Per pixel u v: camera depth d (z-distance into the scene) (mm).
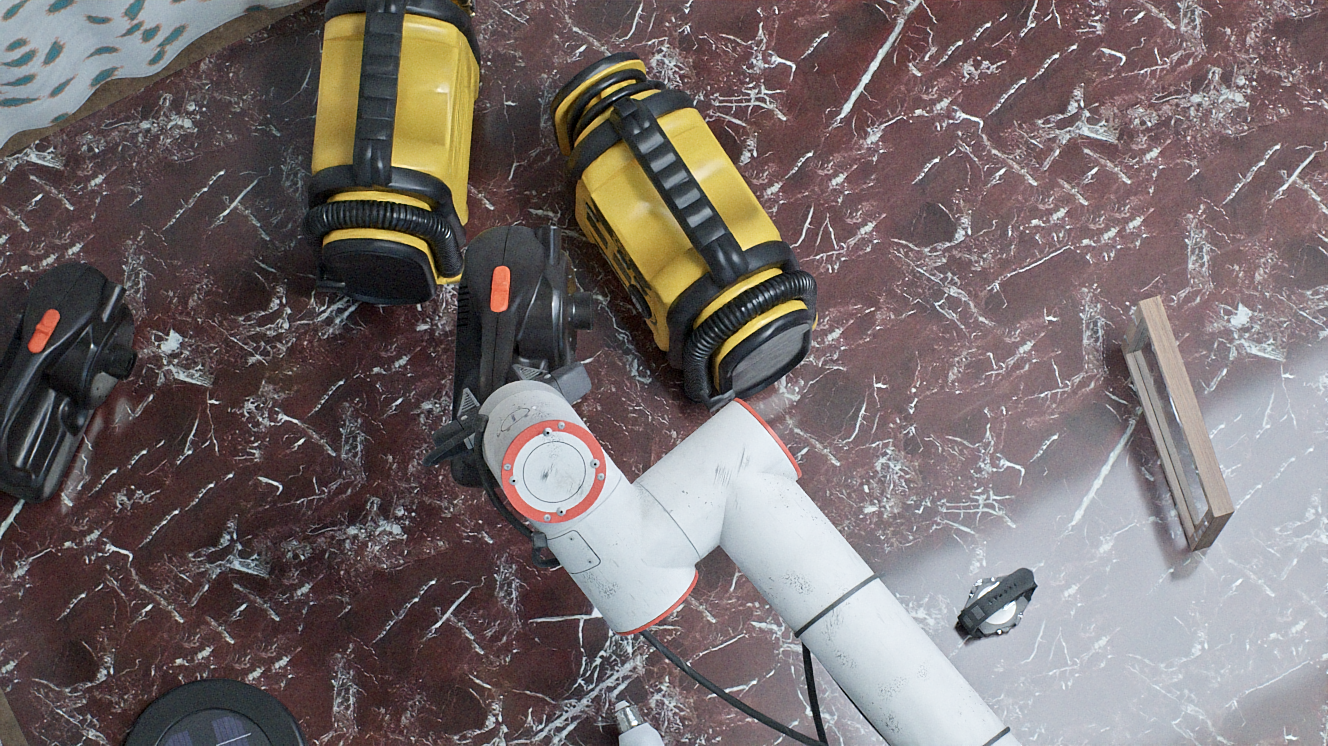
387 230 3111
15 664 3228
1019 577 3174
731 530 2596
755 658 3220
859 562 2601
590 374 3291
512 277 2879
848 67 3365
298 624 3234
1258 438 3266
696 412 3280
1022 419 3274
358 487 3267
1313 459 3260
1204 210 3323
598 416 3281
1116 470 3260
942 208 3327
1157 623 3223
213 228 3333
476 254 2903
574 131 3164
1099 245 3316
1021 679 3212
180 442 3280
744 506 2589
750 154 3344
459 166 3211
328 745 3205
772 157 3343
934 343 3294
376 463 3272
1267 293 3301
